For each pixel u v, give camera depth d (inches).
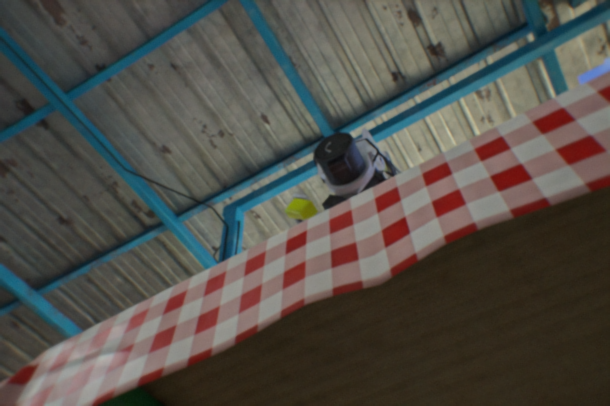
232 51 105.23
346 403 28.54
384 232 18.28
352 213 20.15
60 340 146.21
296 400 28.16
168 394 27.18
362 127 113.18
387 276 16.75
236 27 103.89
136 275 134.83
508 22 102.25
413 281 23.26
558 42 95.90
